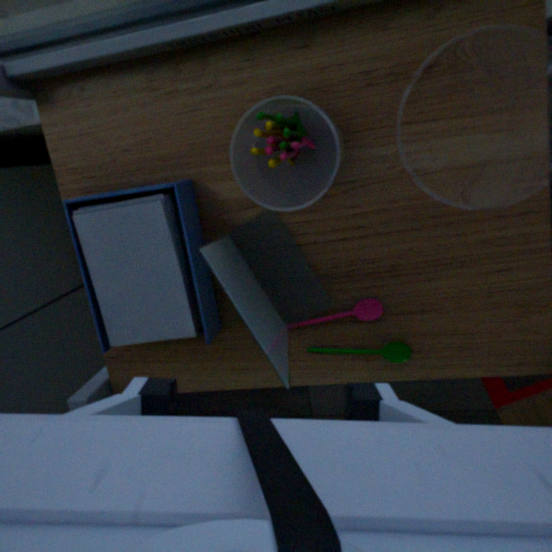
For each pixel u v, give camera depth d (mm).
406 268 414
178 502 87
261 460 85
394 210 403
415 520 85
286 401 1448
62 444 106
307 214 418
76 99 431
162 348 481
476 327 416
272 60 391
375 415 154
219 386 480
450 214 396
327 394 1415
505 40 357
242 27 369
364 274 422
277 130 342
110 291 423
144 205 395
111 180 445
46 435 109
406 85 377
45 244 1176
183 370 483
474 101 371
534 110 365
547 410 667
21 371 1056
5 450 103
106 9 807
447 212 396
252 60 394
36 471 96
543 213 383
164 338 424
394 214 404
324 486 93
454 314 417
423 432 114
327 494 91
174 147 425
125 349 490
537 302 401
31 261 1123
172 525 85
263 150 329
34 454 102
